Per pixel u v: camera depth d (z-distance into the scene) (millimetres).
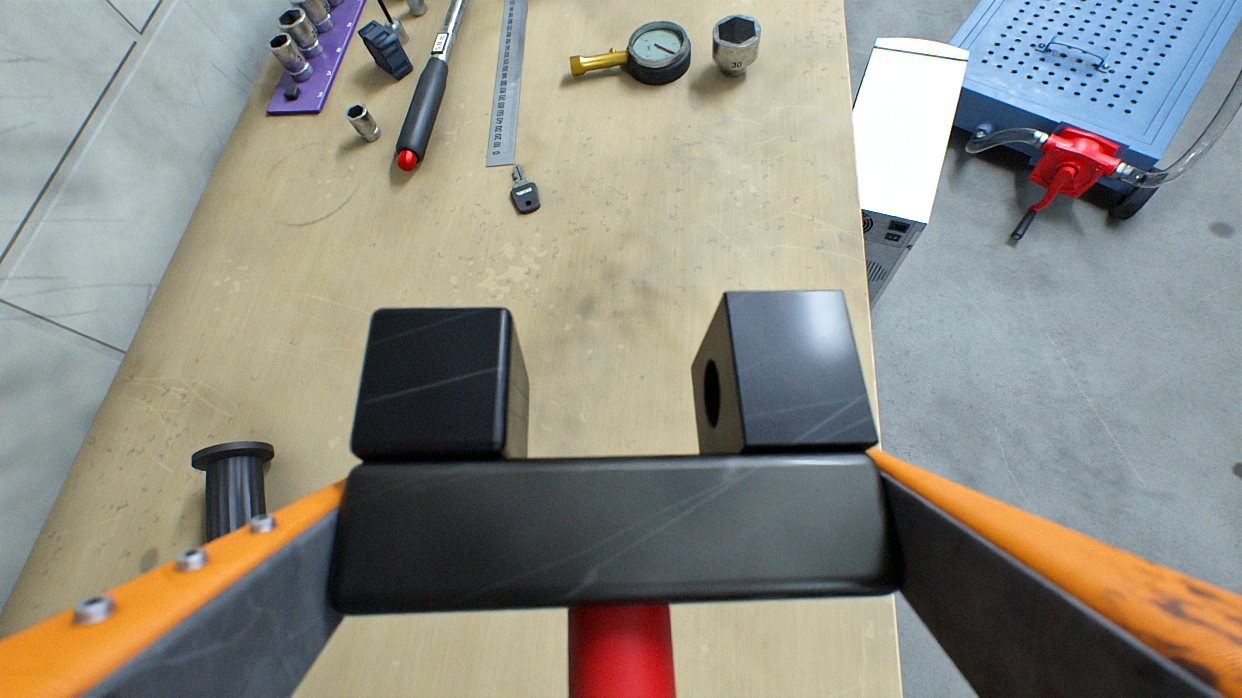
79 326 432
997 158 1470
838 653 314
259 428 421
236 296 475
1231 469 1112
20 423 397
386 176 508
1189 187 1365
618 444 379
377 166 514
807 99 478
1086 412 1190
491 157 498
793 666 315
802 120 469
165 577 55
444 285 451
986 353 1269
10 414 391
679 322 410
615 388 396
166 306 481
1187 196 1356
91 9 430
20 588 395
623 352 406
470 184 490
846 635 317
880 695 304
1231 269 1271
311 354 442
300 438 413
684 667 322
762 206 440
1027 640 52
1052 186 1286
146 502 409
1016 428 1196
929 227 1416
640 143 483
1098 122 1261
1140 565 50
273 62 597
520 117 515
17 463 396
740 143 468
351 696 339
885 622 317
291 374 437
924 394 1251
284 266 481
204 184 533
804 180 445
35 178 399
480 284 447
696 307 413
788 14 522
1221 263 1279
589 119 502
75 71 421
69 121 419
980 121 1390
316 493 80
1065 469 1152
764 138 467
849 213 427
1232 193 1344
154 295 488
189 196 518
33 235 400
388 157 517
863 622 319
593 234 451
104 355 451
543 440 387
